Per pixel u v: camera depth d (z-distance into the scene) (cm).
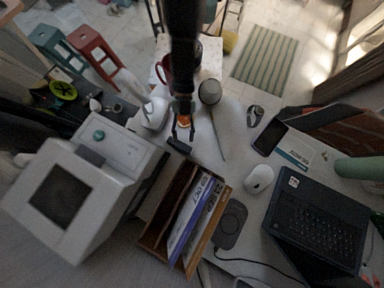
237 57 128.0
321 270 17.9
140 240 18.7
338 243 23.2
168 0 8.3
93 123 17.5
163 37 48.3
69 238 11.9
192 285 19.7
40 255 13.2
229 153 28.9
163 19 9.8
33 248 13.4
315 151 28.9
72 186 18.8
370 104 74.4
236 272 23.5
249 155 28.8
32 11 145.7
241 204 25.4
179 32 10.4
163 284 17.5
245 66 124.8
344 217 24.2
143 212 25.9
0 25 43.3
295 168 28.2
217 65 45.2
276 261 23.9
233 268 23.7
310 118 34.2
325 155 28.9
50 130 53.0
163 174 27.8
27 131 40.0
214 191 21.7
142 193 21.7
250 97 117.0
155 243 19.8
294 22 141.3
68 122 33.2
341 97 97.7
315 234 23.8
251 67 124.6
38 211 12.6
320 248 23.0
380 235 24.8
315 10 147.2
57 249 11.7
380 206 26.2
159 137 29.7
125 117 52.5
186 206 21.8
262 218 25.8
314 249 23.1
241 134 30.0
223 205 18.0
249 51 129.4
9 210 12.4
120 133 17.2
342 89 88.1
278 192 25.4
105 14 142.8
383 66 66.1
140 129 30.2
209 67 45.0
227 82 120.7
